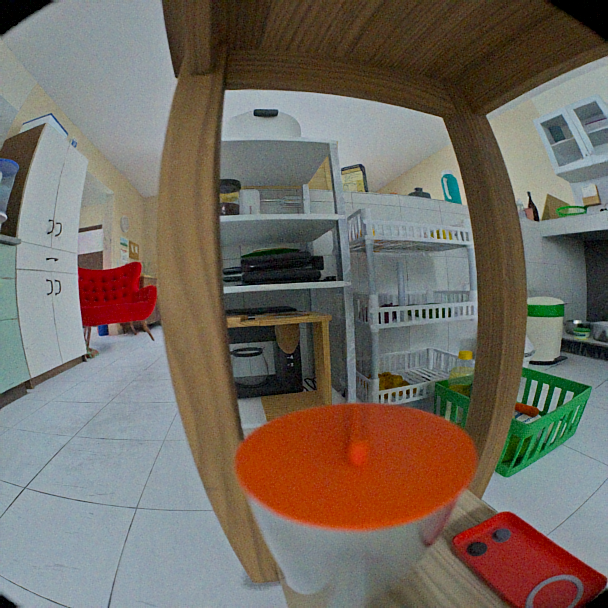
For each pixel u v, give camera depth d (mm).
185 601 173
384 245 842
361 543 217
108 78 1075
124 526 329
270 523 396
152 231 4168
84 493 399
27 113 834
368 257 733
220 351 200
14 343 876
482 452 272
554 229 1188
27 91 672
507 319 252
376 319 749
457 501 260
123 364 1642
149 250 4195
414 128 2384
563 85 824
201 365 198
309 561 193
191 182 182
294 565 187
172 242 185
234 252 988
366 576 161
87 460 540
